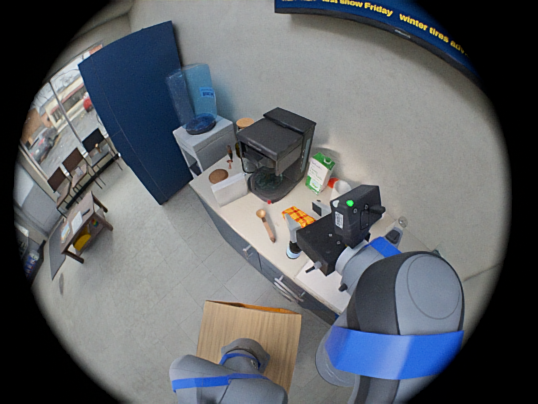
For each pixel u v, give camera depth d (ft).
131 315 3.689
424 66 0.798
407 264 0.244
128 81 2.659
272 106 2.864
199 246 5.265
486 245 0.858
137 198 6.423
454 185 1.236
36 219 3.766
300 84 2.171
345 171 2.689
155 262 4.885
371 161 2.191
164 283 4.503
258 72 2.482
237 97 3.302
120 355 2.602
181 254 5.093
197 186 2.878
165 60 3.037
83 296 3.565
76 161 5.498
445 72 0.627
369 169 2.301
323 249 0.808
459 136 0.902
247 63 2.463
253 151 2.026
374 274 0.289
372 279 0.279
